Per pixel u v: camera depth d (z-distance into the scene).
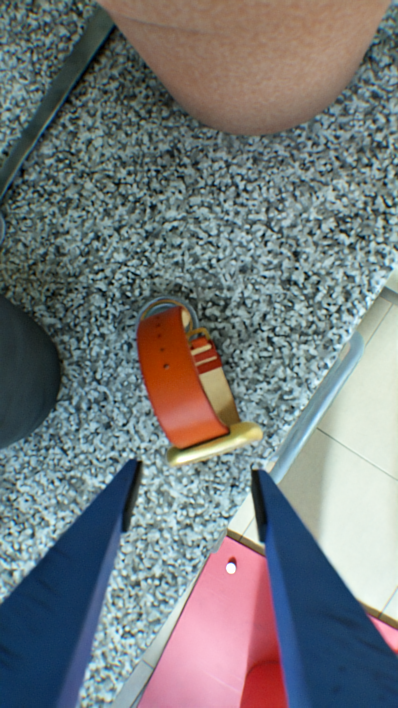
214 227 0.264
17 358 0.205
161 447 0.258
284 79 0.204
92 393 0.266
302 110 0.243
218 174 0.267
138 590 0.252
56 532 0.262
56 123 0.285
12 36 0.295
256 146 0.265
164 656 1.073
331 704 0.085
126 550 0.255
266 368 0.253
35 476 0.267
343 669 0.092
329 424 1.077
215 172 0.267
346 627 0.103
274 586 0.126
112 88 0.282
